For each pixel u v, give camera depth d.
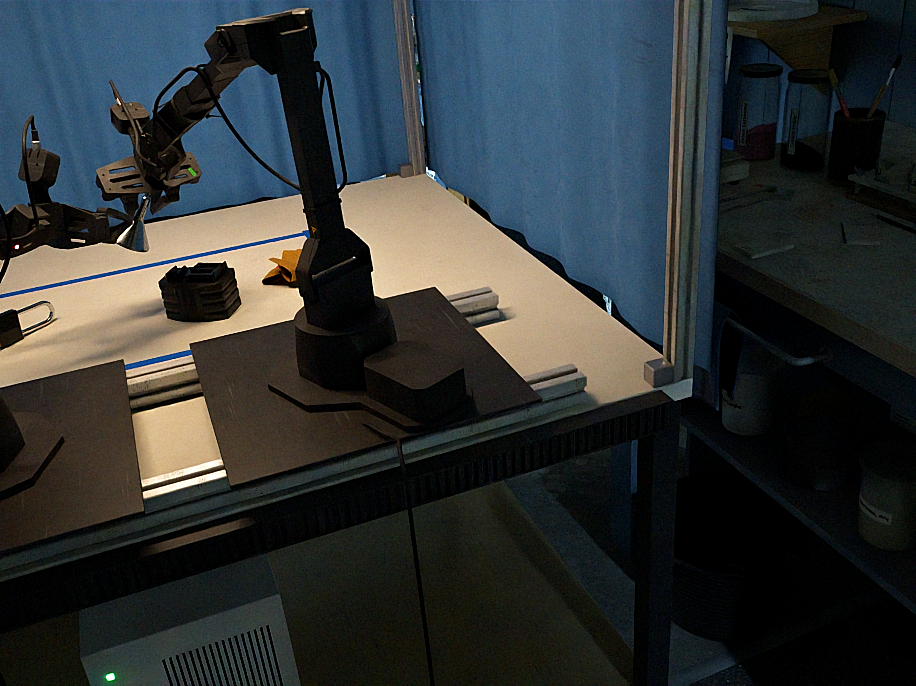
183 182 1.385
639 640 1.458
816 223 1.521
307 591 1.797
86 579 0.966
